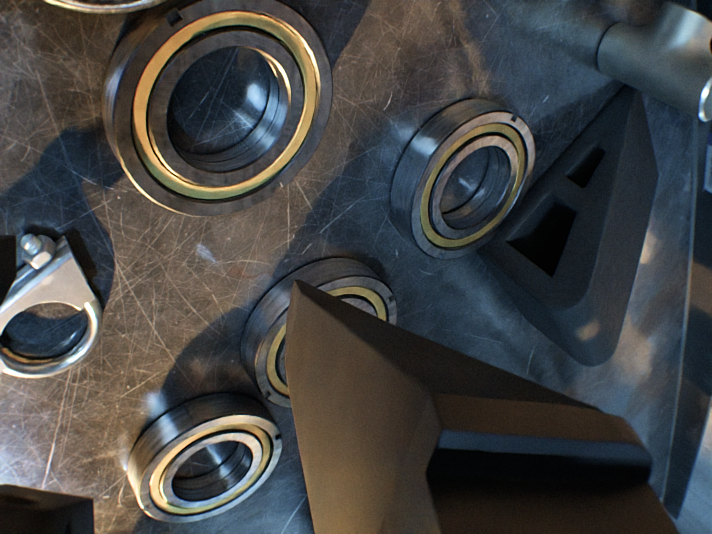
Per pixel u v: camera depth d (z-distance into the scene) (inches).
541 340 25.18
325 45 12.31
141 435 15.49
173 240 12.90
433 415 2.52
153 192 11.05
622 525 2.42
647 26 16.10
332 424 3.81
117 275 12.58
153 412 15.29
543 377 27.43
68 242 11.54
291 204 14.14
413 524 2.52
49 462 14.22
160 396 15.13
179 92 11.17
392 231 16.51
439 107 14.98
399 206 15.49
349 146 14.13
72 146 10.57
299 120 11.95
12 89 9.41
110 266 12.37
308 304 4.55
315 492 4.03
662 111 20.97
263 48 10.67
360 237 15.96
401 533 2.65
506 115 15.14
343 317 3.99
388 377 3.04
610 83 18.31
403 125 14.67
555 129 18.00
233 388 16.45
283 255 14.86
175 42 9.79
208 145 12.14
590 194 17.92
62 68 9.71
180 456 15.42
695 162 24.54
